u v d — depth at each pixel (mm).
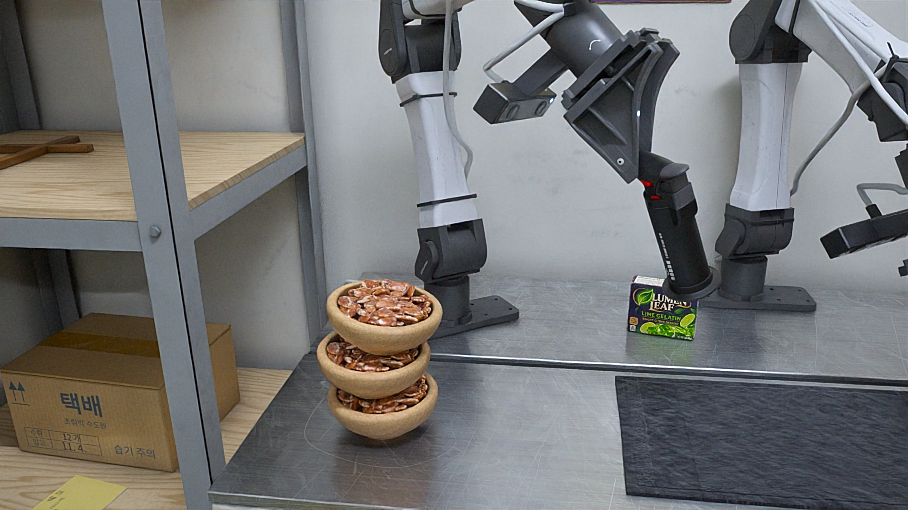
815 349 910
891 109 700
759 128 944
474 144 1125
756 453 699
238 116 1164
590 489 658
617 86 638
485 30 1064
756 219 964
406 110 931
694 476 667
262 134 1121
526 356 903
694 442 718
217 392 1111
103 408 993
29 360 1034
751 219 962
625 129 645
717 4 1008
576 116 645
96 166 920
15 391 1018
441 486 665
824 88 1025
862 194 809
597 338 948
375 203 1181
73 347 1072
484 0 1050
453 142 915
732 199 1001
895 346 914
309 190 1128
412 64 884
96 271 1301
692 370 871
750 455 696
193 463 819
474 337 955
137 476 1001
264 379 1255
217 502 668
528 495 651
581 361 889
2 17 1139
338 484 669
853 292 1081
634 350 914
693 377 848
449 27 799
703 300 1033
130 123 688
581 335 957
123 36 660
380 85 1114
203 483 827
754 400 789
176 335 763
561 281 1138
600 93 630
